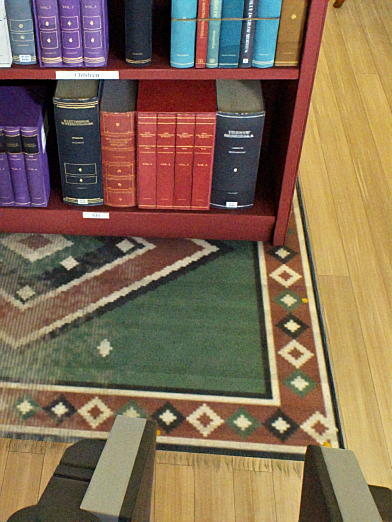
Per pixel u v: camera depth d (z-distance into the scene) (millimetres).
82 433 1307
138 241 1643
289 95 1413
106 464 106
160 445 1280
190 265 1577
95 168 1547
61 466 114
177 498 1211
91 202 1610
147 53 1340
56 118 1477
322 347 1398
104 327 1475
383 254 1560
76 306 1521
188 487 1223
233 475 1232
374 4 2324
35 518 88
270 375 1361
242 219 1562
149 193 1562
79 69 1367
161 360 1406
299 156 1433
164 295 1523
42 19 1314
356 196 1696
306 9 1240
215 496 1208
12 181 1590
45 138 1585
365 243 1587
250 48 1297
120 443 114
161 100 1450
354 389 1331
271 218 1550
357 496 102
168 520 1186
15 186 1595
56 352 1441
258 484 1217
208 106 1422
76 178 1568
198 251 1605
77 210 1611
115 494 98
